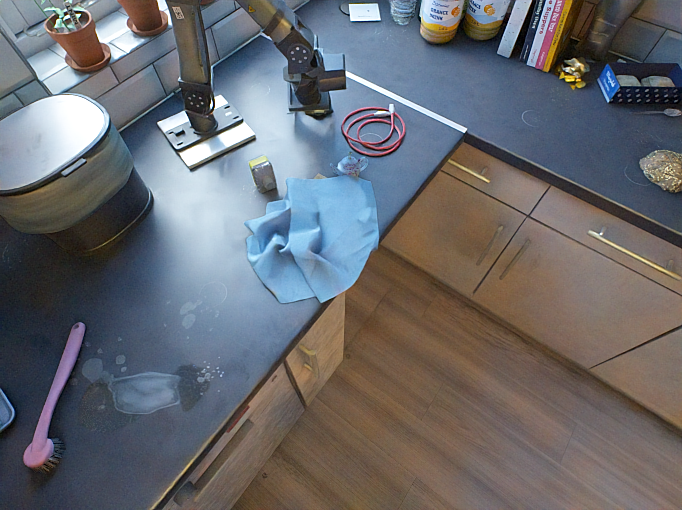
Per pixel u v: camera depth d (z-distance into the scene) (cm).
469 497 139.4
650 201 90.7
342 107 106.0
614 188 92.5
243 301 77.9
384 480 141.8
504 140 100.1
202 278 80.4
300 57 79.6
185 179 93.3
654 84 106.2
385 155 97.4
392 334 168.8
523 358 163.9
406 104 106.4
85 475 62.9
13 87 77.8
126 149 77.5
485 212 121.3
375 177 93.9
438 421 151.7
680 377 120.5
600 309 120.7
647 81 108.0
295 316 76.4
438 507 137.8
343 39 121.2
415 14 128.1
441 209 133.1
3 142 68.1
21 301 77.7
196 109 90.2
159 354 72.6
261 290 79.1
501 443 148.0
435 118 103.8
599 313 122.2
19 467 63.4
